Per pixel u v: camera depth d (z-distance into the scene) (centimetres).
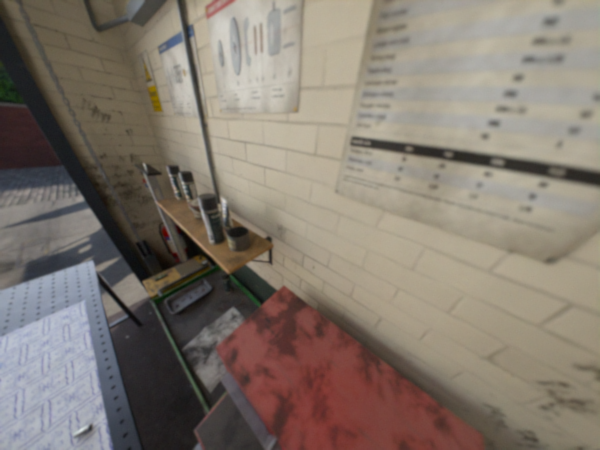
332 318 64.9
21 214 286.6
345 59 30.7
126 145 113.4
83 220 293.3
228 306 101.6
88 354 67.9
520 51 18.8
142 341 143.1
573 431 28.7
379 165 33.7
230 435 51.0
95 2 82.6
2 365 60.2
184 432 101.8
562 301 24.3
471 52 21.2
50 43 77.1
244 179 67.3
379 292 46.0
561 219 21.5
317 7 30.2
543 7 16.7
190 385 122.1
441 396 45.6
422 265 36.0
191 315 94.7
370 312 50.9
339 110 34.9
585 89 17.0
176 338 83.4
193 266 141.3
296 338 47.4
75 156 92.7
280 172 52.9
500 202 24.7
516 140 21.6
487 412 38.6
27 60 74.0
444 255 32.6
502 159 23.0
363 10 26.5
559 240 22.2
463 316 34.4
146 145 122.0
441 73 23.6
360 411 35.3
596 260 20.9
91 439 49.1
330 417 34.0
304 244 58.7
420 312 40.3
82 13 80.9
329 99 35.3
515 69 19.5
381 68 27.7
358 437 31.9
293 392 37.0
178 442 97.9
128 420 53.9
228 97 54.8
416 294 39.3
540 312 26.4
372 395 37.9
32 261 201.1
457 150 25.7
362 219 41.0
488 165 24.1
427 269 35.6
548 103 18.9
